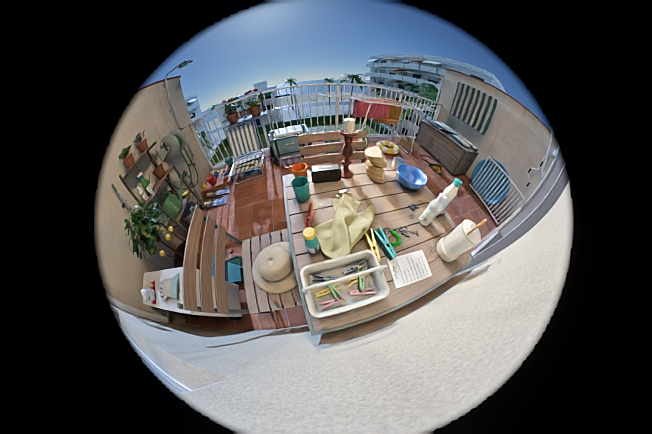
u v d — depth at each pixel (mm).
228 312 415
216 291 413
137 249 318
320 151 862
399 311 465
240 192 1645
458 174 1969
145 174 508
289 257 635
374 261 387
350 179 661
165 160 799
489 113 800
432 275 409
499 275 173
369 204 576
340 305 367
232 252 1193
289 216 541
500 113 670
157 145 590
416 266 430
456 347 82
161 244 752
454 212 1494
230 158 1803
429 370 70
